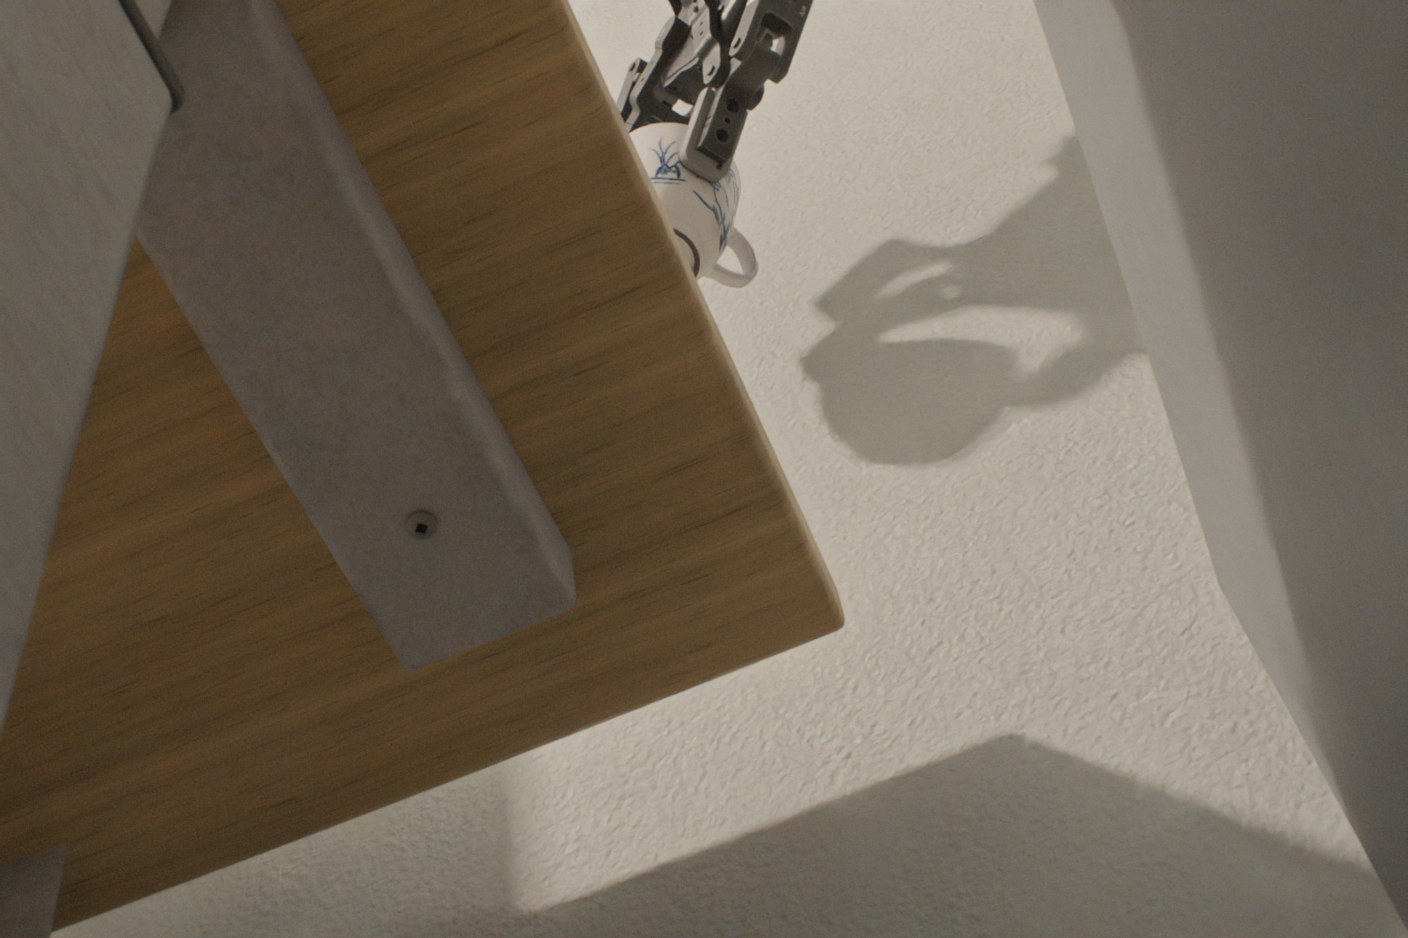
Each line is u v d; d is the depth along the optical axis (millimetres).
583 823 720
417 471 588
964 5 1148
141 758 669
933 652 722
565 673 671
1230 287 427
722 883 670
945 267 928
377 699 667
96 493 612
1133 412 788
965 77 1074
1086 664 687
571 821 723
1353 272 313
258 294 551
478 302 595
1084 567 727
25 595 270
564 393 615
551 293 596
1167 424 774
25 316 306
